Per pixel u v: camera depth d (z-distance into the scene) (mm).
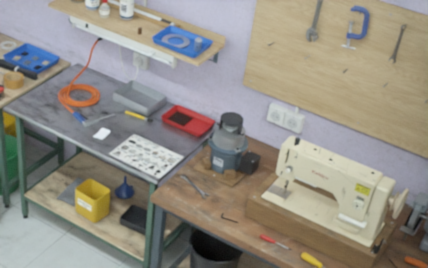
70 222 4025
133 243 3891
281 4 3177
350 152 3394
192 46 3379
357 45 3063
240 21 3389
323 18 3093
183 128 3691
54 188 4209
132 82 3967
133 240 3909
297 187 3224
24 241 4136
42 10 4136
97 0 3586
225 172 3379
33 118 3717
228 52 3519
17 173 4392
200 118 3784
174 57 3357
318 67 3226
